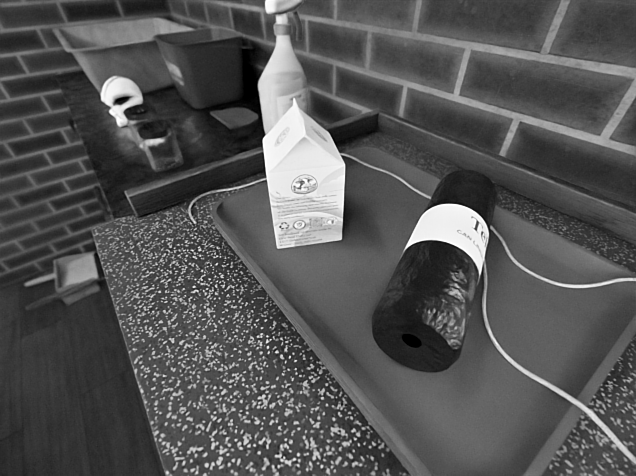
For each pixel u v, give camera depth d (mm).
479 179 342
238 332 308
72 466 1025
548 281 325
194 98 896
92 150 735
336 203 343
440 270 244
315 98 813
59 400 1182
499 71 443
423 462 202
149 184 446
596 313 298
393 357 260
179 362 287
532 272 333
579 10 353
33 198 1486
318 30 701
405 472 222
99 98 1019
